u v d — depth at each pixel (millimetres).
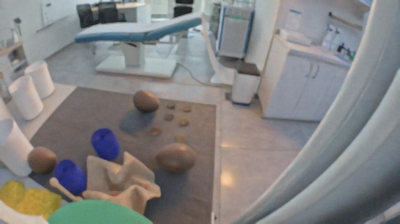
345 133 143
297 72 1386
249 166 1290
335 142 151
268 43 1727
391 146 81
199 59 2897
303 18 1476
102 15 2941
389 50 84
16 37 1409
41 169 208
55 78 2023
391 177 111
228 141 1503
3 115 213
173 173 308
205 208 253
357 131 141
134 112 437
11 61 1441
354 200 148
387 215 615
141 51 2285
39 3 1890
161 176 298
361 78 97
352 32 1445
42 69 387
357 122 133
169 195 267
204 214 244
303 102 1569
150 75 2247
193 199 266
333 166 110
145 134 381
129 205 197
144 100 408
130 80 2171
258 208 259
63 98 439
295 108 1620
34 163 199
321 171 190
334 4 1318
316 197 121
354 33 1445
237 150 1424
